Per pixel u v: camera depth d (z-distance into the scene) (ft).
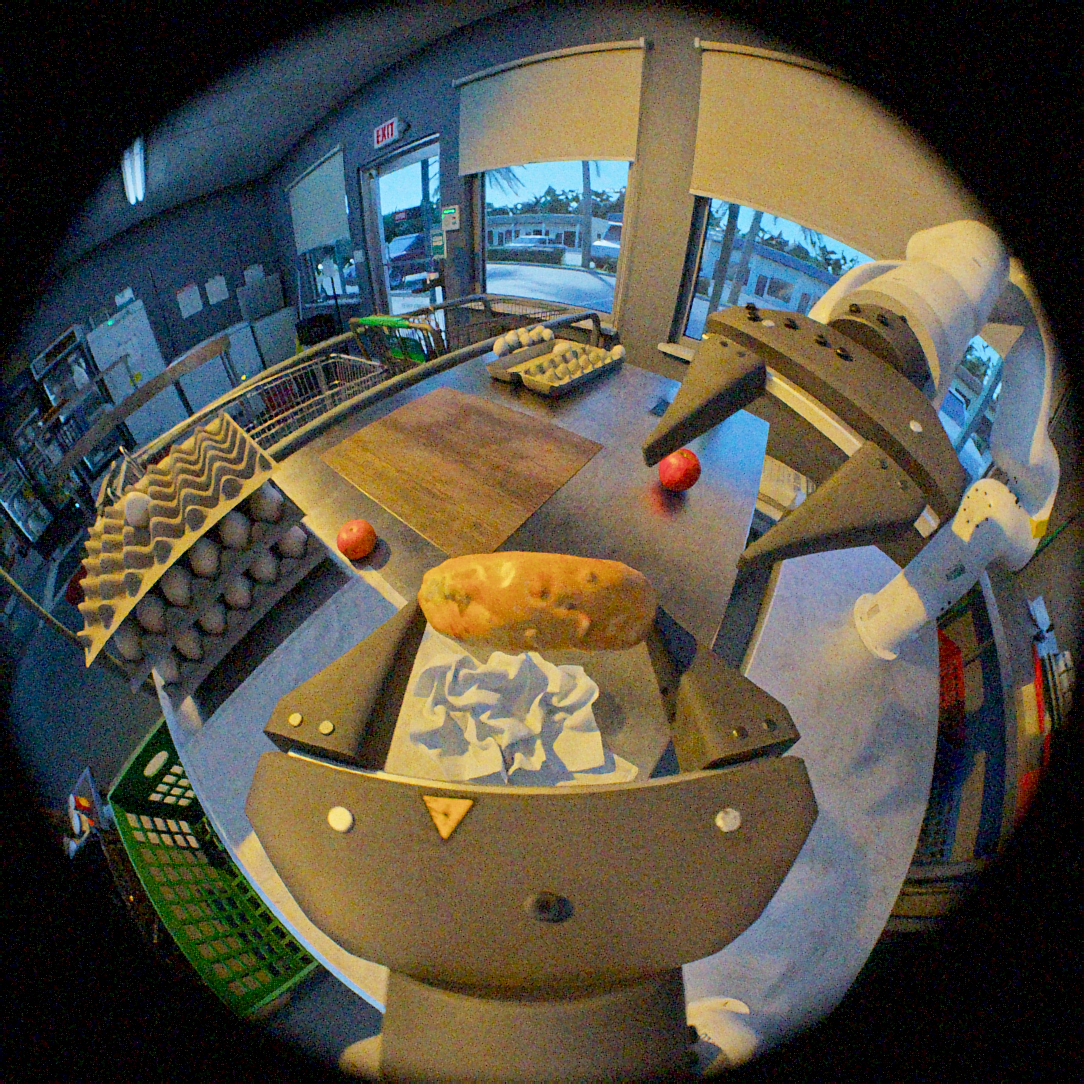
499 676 0.888
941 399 0.333
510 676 0.907
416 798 0.181
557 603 0.280
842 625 1.180
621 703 0.970
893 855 0.410
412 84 2.144
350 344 9.707
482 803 0.183
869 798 0.639
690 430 0.418
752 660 1.108
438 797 0.183
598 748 0.845
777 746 0.229
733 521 1.503
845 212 1.487
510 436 1.858
